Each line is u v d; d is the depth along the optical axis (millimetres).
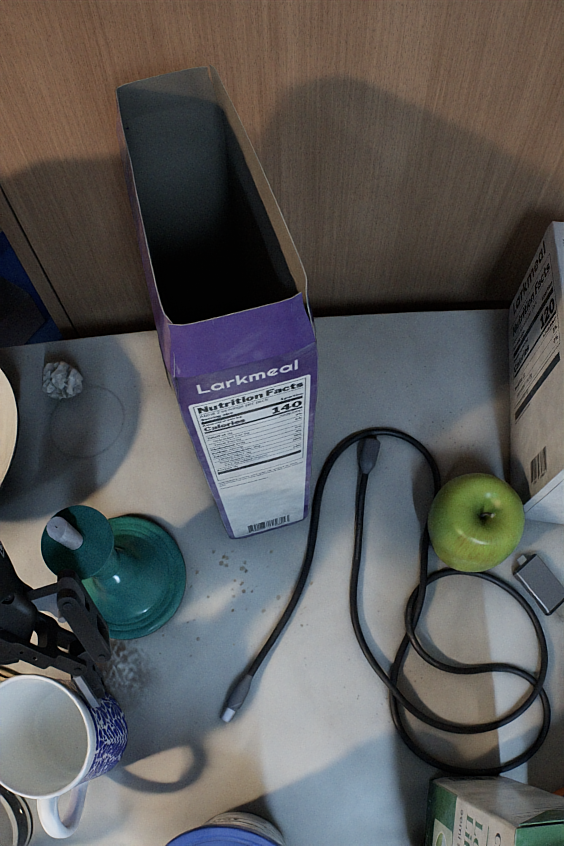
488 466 501
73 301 587
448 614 451
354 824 387
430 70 366
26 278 1269
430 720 412
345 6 319
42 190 445
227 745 416
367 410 526
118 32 324
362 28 335
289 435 321
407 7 319
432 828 360
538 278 467
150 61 349
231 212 414
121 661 444
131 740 418
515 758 401
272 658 443
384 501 492
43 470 512
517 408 496
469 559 419
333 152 438
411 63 361
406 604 456
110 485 505
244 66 360
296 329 236
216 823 331
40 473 511
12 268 1284
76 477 509
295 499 425
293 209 496
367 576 467
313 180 465
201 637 451
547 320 437
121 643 449
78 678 338
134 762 411
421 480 498
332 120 408
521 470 464
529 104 389
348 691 430
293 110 398
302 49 350
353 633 449
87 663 339
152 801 398
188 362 236
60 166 425
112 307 603
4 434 475
